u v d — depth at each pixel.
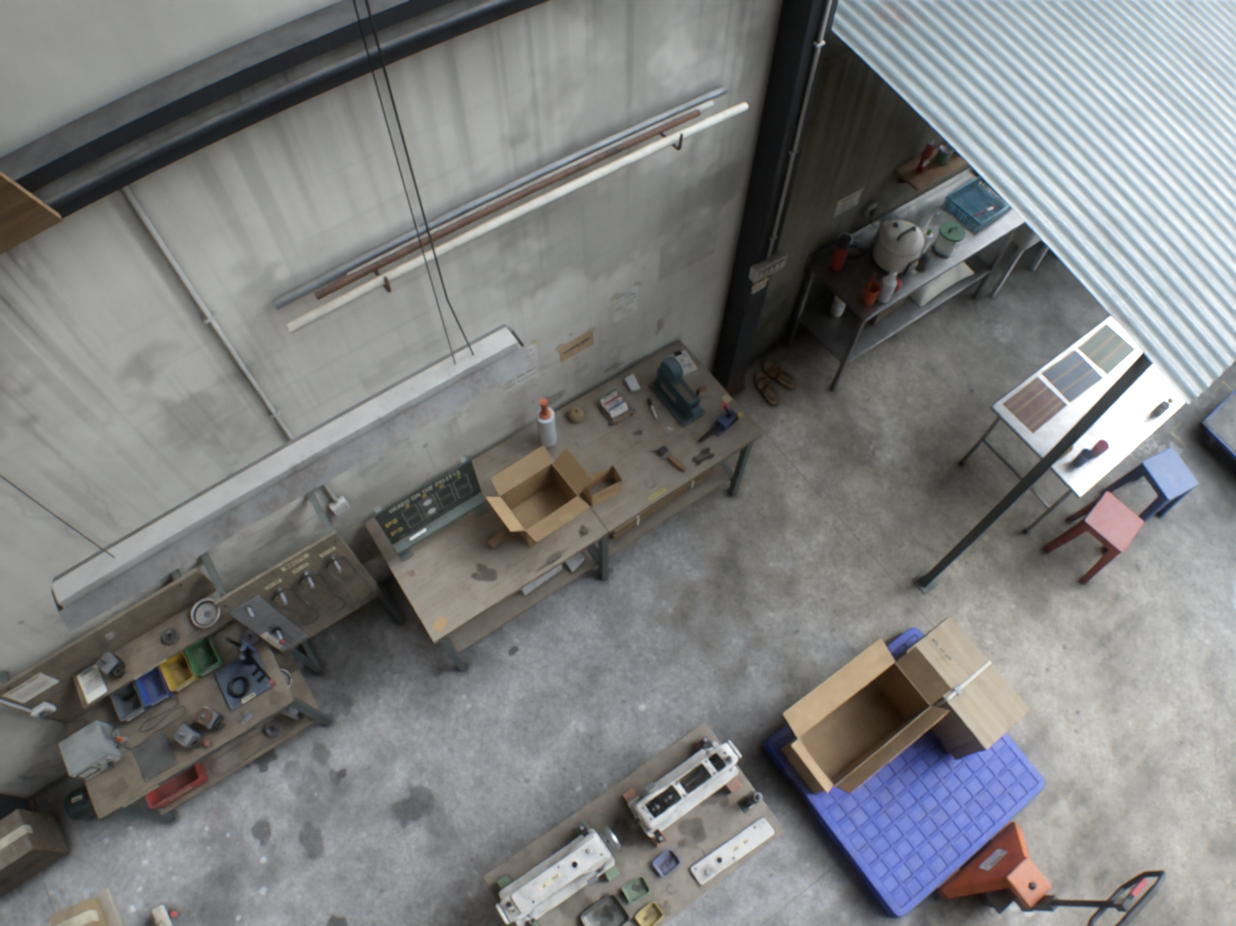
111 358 2.354
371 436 1.868
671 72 2.856
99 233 2.023
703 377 4.394
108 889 3.194
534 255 3.222
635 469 4.132
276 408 2.998
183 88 1.790
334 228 2.517
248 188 2.212
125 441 2.644
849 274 4.686
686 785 3.161
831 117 3.686
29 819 3.753
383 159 2.423
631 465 4.143
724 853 3.325
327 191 2.390
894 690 4.025
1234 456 4.809
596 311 3.810
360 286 2.566
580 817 3.418
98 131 1.728
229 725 3.602
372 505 3.948
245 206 2.252
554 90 2.609
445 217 2.708
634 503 4.041
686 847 3.354
